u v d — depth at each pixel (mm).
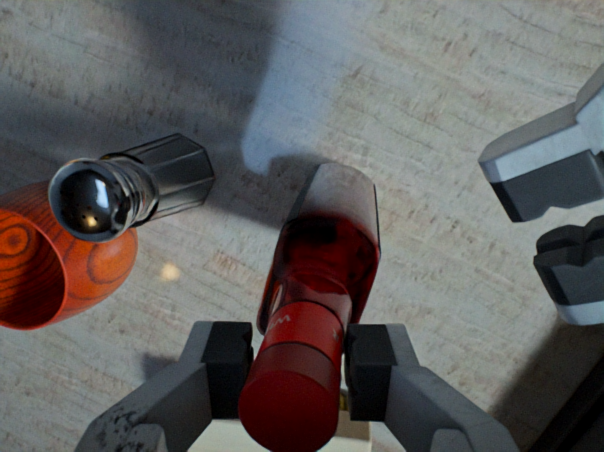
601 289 75
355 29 217
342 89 226
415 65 217
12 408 335
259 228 257
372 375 89
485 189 229
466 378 264
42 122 260
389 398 91
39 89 254
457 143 225
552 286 81
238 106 238
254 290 270
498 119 218
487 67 212
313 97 230
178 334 289
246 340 98
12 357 319
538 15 202
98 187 162
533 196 74
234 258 265
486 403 267
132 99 246
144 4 230
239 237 261
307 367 77
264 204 252
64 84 250
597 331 242
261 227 256
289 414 77
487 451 67
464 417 74
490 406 267
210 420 94
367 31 216
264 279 266
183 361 88
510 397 263
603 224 81
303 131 236
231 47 229
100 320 296
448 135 224
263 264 263
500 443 69
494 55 210
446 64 215
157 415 78
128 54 239
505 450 68
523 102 214
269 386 76
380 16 213
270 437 79
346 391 281
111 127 253
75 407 324
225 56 231
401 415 88
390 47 216
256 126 239
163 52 236
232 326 100
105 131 255
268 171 246
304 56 224
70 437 334
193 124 245
